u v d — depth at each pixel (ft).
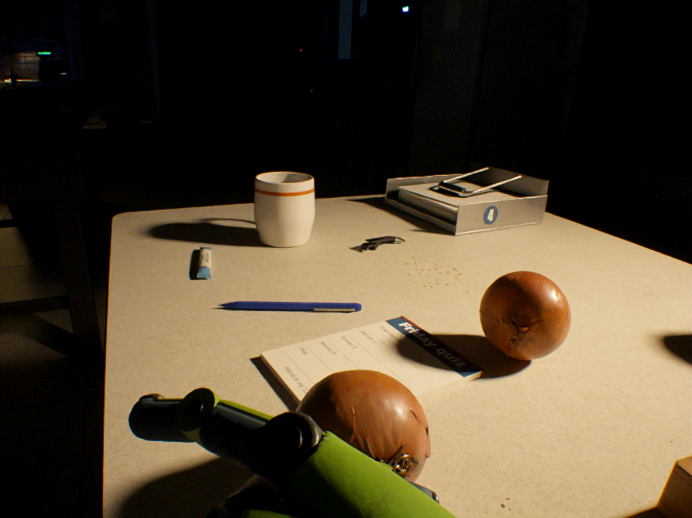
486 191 2.800
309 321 1.529
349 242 2.259
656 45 7.623
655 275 1.981
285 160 18.794
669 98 7.564
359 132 13.893
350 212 2.753
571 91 9.284
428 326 1.519
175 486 0.896
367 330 1.445
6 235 9.654
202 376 1.234
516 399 1.176
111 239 2.213
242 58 24.315
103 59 17.367
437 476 0.940
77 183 4.699
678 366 1.322
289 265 1.969
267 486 0.476
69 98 7.785
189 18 22.731
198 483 0.906
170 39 22.753
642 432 1.062
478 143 9.374
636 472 0.947
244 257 2.040
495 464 0.971
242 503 0.424
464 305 1.666
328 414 0.779
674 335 1.493
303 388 1.169
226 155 19.639
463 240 2.338
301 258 2.047
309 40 20.158
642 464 0.968
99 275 7.864
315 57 20.512
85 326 5.396
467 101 9.074
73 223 4.967
